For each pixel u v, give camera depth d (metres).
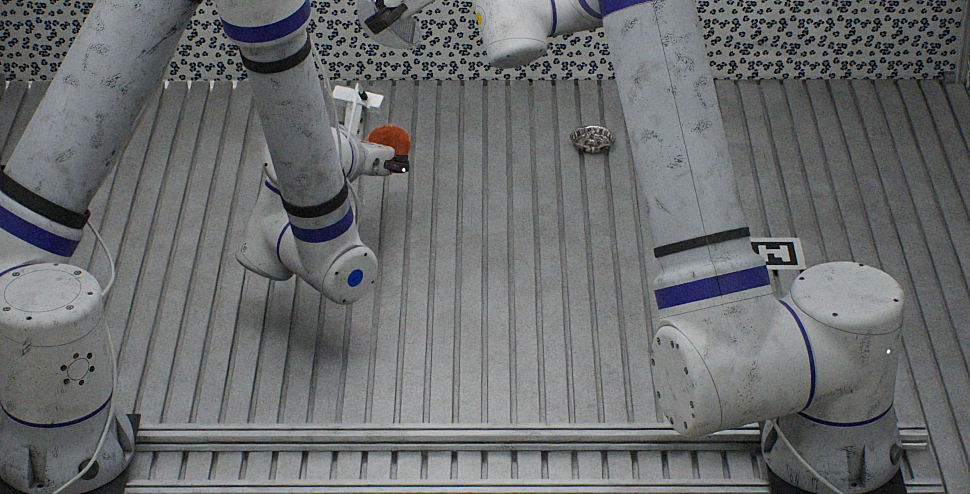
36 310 2.852
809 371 2.835
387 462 3.085
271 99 3.019
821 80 4.070
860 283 2.899
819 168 3.790
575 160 3.817
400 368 3.302
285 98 3.016
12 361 2.872
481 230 3.619
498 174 3.777
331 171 3.127
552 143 3.869
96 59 2.962
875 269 2.929
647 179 2.864
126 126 3.012
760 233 3.607
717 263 2.818
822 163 3.805
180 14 2.983
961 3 3.986
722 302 2.810
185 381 3.255
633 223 3.636
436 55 4.049
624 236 3.601
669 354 2.846
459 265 3.549
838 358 2.847
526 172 3.782
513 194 3.718
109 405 2.976
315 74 3.040
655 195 2.855
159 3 2.958
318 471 3.068
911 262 3.529
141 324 3.385
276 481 3.001
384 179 3.778
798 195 3.712
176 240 3.618
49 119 2.977
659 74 2.838
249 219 3.360
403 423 3.114
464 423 3.113
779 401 2.838
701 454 3.098
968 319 3.388
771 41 4.031
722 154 2.855
